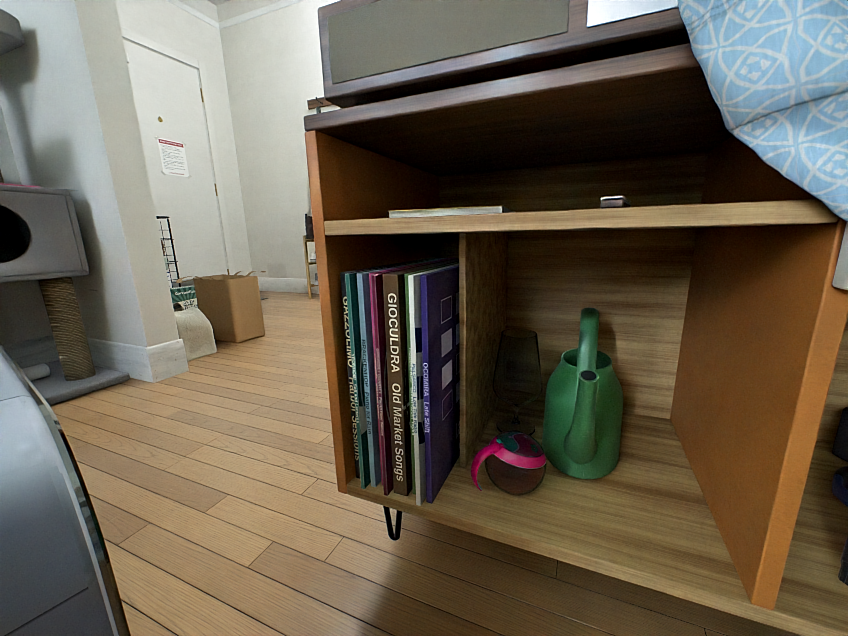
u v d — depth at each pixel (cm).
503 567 59.6
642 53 29.3
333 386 50.4
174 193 307.6
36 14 120.8
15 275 116.3
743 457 39.1
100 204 130.0
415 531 67.2
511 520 46.4
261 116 336.5
